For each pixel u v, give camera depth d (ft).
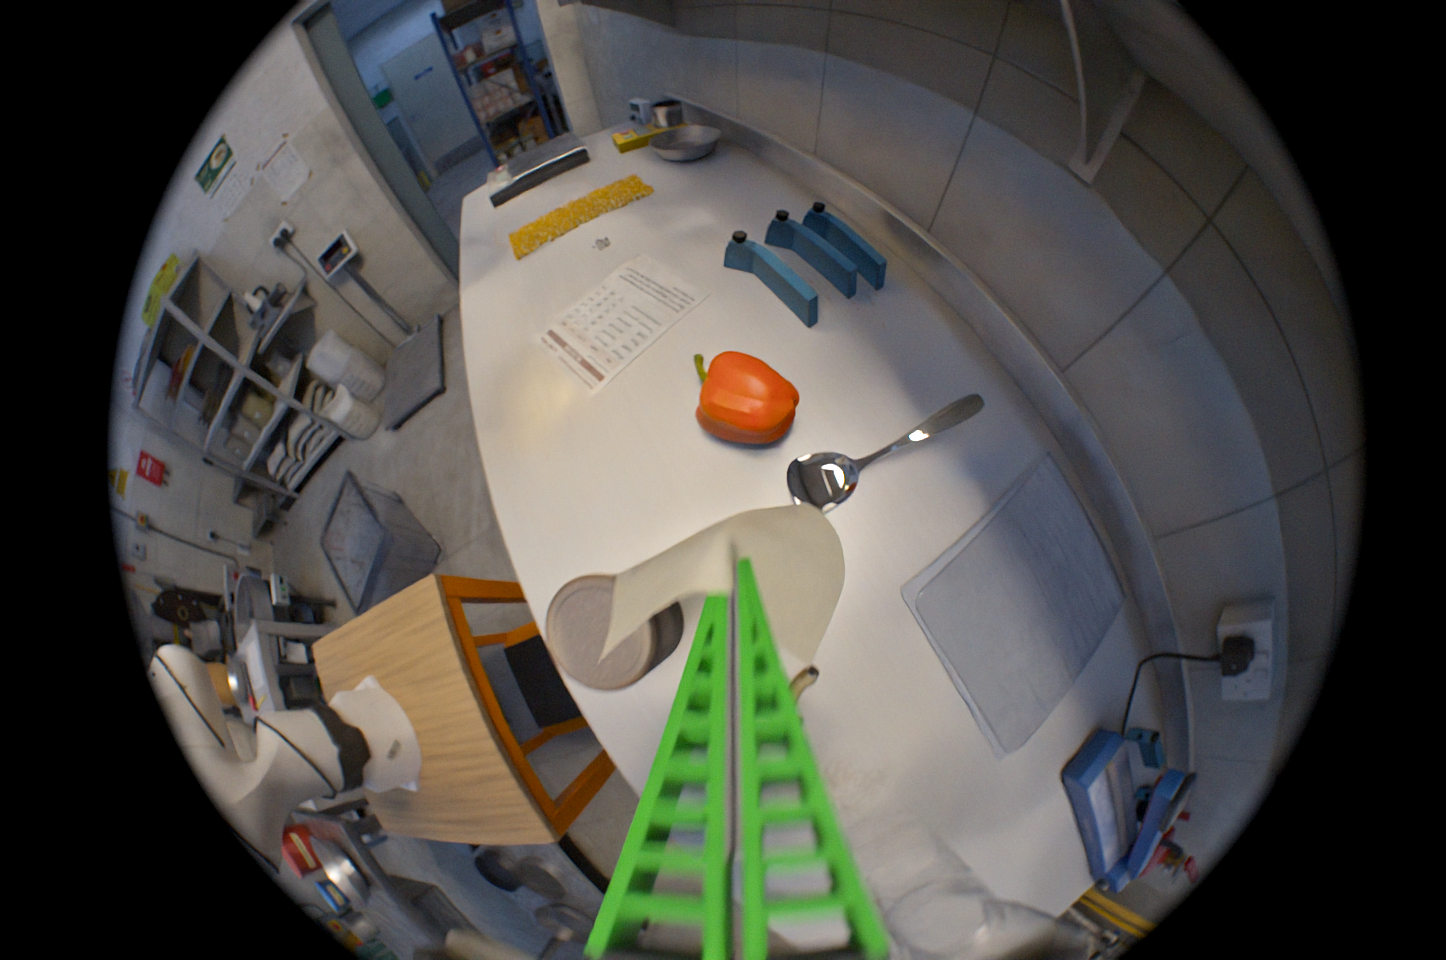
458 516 3.961
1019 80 0.452
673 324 1.296
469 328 1.366
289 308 2.176
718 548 0.364
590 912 1.543
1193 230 0.267
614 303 1.349
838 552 0.650
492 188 1.725
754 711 0.209
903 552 0.996
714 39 1.287
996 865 0.497
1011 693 0.782
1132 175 0.361
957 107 0.720
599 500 1.072
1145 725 0.589
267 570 3.151
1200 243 0.265
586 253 1.489
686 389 1.199
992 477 1.067
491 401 1.213
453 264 5.074
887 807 0.700
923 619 0.899
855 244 1.295
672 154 1.698
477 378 1.257
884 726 0.812
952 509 1.035
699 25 1.245
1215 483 0.446
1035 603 0.881
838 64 0.938
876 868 0.595
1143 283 0.527
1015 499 1.010
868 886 0.560
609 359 1.250
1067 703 0.746
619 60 2.296
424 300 4.812
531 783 0.895
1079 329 0.849
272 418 2.659
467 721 0.905
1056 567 0.915
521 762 0.940
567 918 1.426
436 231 4.278
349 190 2.185
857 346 1.251
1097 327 0.773
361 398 4.079
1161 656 0.609
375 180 2.462
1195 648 0.493
